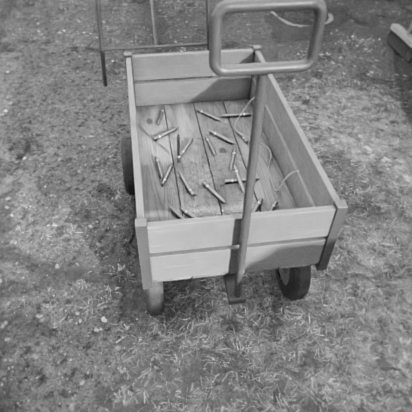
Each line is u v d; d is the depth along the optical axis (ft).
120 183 6.549
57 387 4.398
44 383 4.426
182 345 4.726
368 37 10.151
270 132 5.386
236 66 2.620
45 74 8.835
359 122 7.718
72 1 11.568
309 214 3.678
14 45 9.736
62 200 6.285
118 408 4.259
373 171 6.784
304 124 7.663
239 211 4.669
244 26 10.532
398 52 9.556
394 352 4.687
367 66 9.166
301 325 4.905
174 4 11.472
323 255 4.077
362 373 4.522
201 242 3.743
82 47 9.691
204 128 5.733
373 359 4.630
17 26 10.442
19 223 5.965
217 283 5.296
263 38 10.075
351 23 10.699
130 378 4.468
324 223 3.785
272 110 5.223
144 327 4.874
